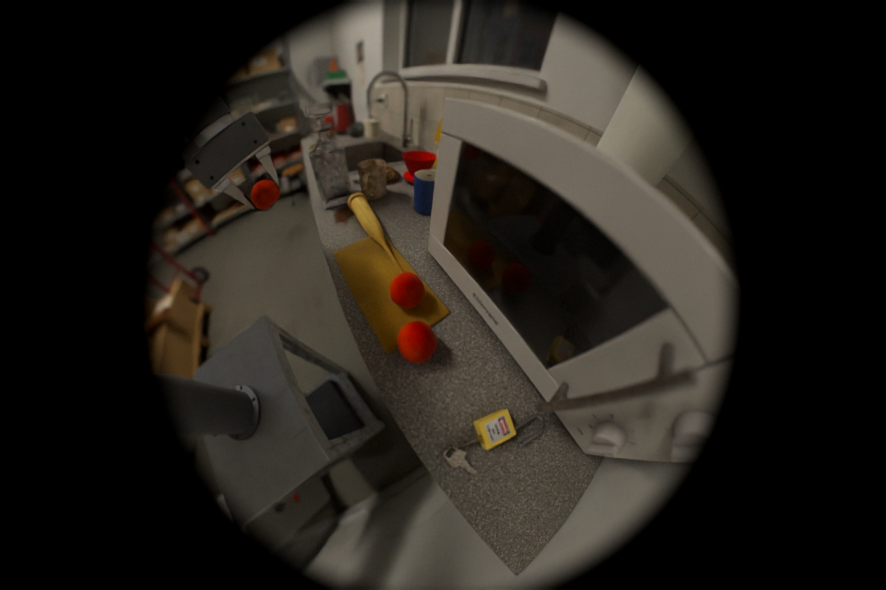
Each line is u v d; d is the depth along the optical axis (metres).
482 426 0.199
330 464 0.538
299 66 1.015
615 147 0.132
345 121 0.859
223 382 0.257
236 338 0.320
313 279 1.320
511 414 0.229
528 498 0.163
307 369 0.964
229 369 0.277
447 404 0.229
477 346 0.281
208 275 1.094
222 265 1.229
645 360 0.094
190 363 0.616
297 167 1.555
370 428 0.614
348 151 0.794
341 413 0.687
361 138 0.881
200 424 0.126
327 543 0.332
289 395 0.293
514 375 0.262
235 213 1.516
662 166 0.104
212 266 1.197
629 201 0.074
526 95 0.327
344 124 0.872
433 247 0.330
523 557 0.114
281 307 1.143
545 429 0.218
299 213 1.774
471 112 0.134
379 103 0.889
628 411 0.115
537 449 0.202
